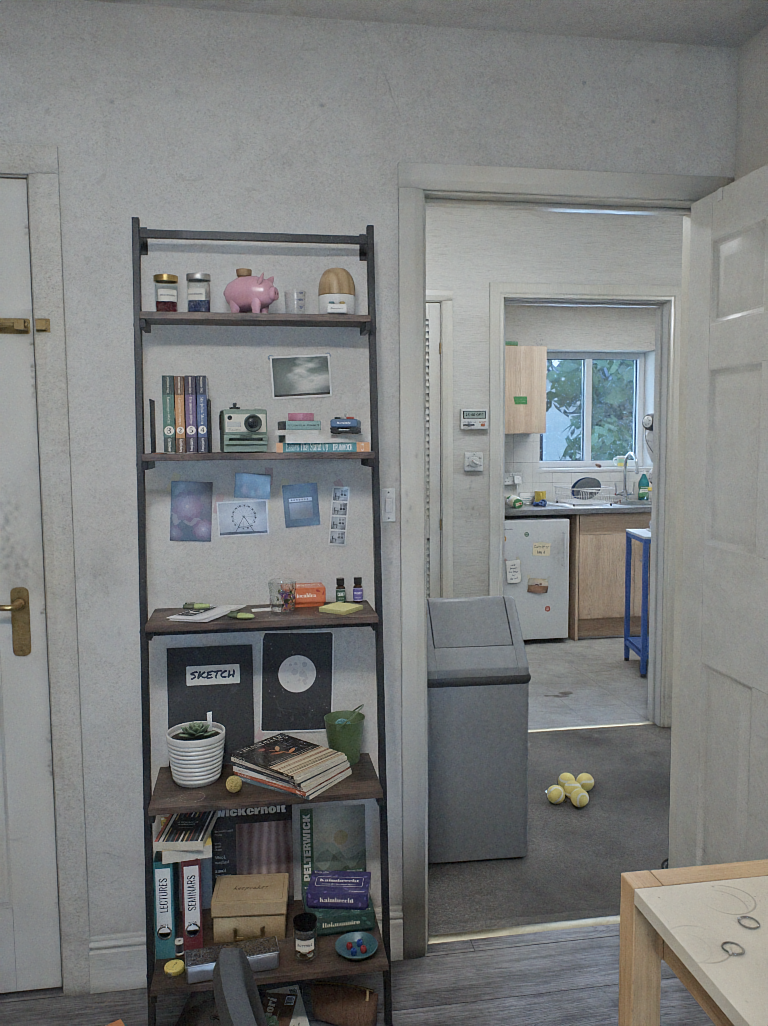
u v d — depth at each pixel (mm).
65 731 2018
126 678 2047
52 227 1917
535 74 2082
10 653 2001
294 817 2145
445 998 2056
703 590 2151
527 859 2727
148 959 1872
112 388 1984
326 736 2140
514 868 2671
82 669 2028
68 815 2036
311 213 2023
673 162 2159
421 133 2049
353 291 1966
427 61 2037
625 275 3745
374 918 2001
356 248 2048
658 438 3889
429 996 2064
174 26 1938
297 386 2049
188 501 2033
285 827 2126
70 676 2009
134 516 2017
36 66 1898
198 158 1971
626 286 3731
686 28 2054
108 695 2043
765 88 2053
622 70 2117
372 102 2024
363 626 1966
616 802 3145
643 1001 1194
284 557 2084
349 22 2000
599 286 3711
